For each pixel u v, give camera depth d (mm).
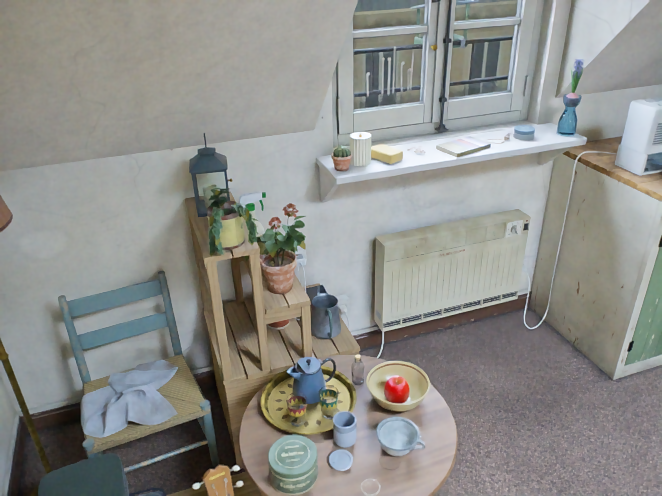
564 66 2263
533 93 2361
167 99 1651
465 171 2364
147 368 2091
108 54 1416
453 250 2370
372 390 1705
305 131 2043
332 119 2124
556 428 2182
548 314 2734
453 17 2089
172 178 1957
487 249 2433
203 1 1337
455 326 2746
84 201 1892
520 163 2442
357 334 2566
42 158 1759
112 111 1634
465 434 2166
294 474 1393
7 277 1922
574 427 2184
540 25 2238
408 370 1749
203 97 1689
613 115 2495
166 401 1947
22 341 2046
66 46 1353
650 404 2279
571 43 2205
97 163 1850
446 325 2729
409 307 2434
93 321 2104
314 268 2331
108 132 1724
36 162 1770
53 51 1357
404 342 2650
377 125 2188
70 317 1938
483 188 2437
